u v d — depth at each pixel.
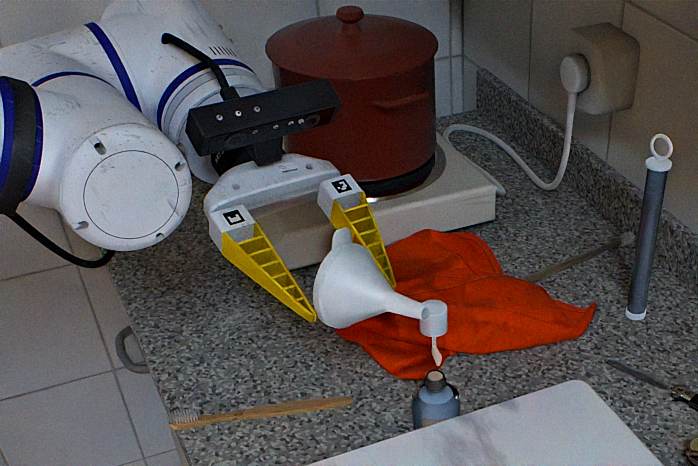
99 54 0.783
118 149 0.674
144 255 1.112
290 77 1.019
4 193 0.676
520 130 1.318
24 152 0.660
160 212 0.721
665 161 0.911
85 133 0.669
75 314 1.422
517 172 1.278
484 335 0.982
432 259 1.064
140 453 1.646
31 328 1.403
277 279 0.758
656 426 0.912
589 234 1.166
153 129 0.694
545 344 1.003
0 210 0.691
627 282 1.091
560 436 0.818
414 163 1.099
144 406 1.587
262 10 1.264
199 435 0.890
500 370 0.969
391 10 1.346
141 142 0.681
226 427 0.899
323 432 0.896
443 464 0.790
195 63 0.793
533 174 1.258
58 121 0.676
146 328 1.009
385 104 0.999
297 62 1.010
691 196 1.052
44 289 1.374
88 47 0.782
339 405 0.922
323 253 1.074
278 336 1.003
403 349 0.981
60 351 1.449
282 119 0.752
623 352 0.995
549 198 1.228
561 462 0.795
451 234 1.122
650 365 0.980
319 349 0.989
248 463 0.864
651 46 1.030
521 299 1.018
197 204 1.200
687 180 1.049
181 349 0.984
